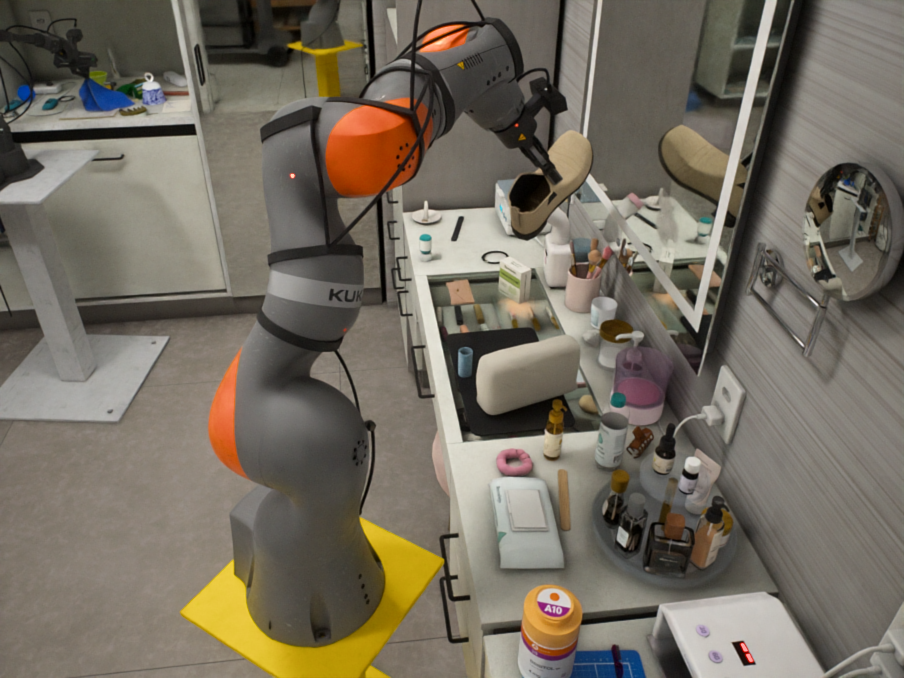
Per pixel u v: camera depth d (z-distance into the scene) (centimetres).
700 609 105.8
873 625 97.0
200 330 318.2
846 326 98.2
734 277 126.7
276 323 101.3
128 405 276.2
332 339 104.6
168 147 283.3
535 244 219.4
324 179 98.9
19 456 255.1
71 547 222.4
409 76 108.8
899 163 86.6
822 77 99.5
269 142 102.4
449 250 216.8
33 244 253.5
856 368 96.8
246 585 127.9
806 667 98.1
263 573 118.1
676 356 152.7
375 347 306.5
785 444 114.7
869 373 94.3
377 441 259.5
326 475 102.1
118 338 311.6
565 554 125.9
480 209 239.8
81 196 290.3
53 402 277.1
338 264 100.4
